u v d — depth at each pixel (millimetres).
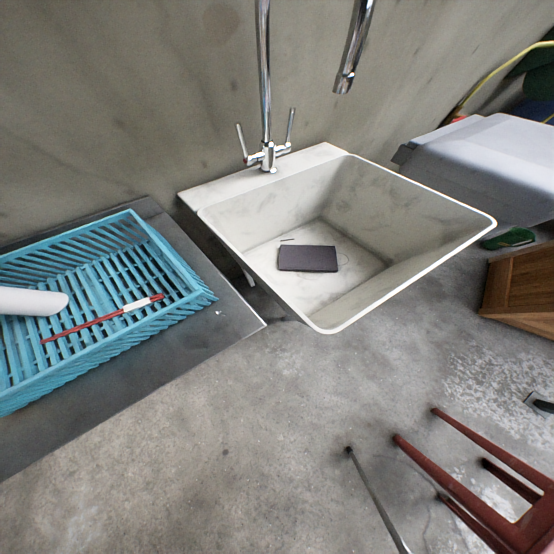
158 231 424
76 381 275
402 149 567
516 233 1203
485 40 524
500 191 443
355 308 324
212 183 450
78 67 222
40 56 203
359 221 643
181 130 334
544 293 868
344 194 614
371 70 423
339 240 722
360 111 516
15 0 173
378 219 579
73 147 280
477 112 922
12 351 283
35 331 300
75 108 248
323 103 434
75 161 296
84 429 246
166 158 362
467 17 431
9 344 289
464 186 490
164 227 430
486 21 469
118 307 333
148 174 371
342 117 501
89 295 328
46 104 233
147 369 281
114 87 250
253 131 405
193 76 280
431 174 527
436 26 411
